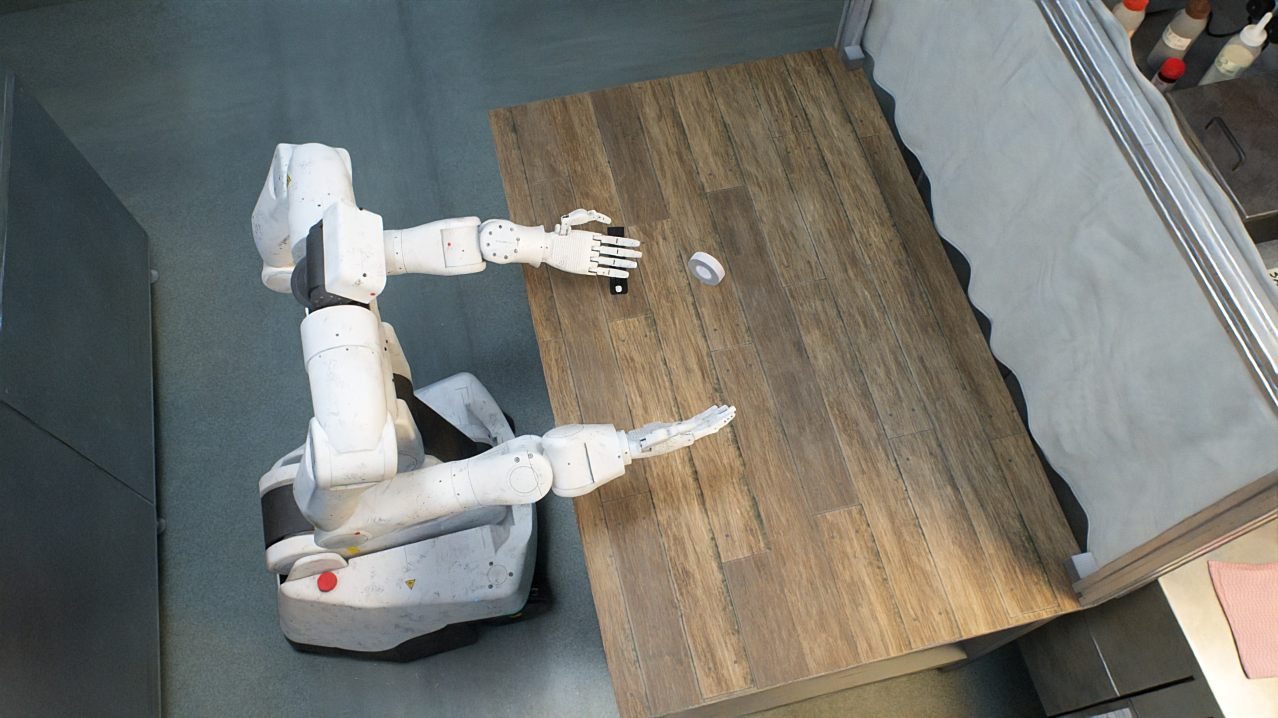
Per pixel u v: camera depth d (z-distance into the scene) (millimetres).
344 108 3105
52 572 1848
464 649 2349
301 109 3104
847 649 1590
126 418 2323
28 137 2142
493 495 1464
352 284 1250
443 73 3168
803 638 1598
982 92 1704
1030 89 1536
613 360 1830
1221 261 1141
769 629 1605
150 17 3288
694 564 1655
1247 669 1492
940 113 1882
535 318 1871
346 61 3194
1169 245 1305
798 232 1955
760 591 1633
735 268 1918
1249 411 1229
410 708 2289
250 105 3113
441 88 3139
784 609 1620
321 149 1433
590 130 2076
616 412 1782
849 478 1722
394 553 2070
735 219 1970
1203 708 1571
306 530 2013
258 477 2550
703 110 2098
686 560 1658
